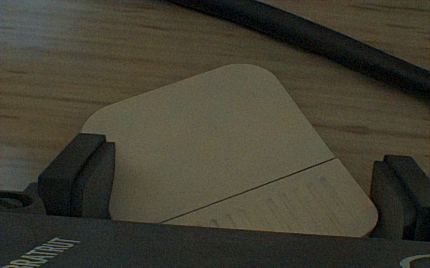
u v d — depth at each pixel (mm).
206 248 91
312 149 180
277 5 220
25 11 216
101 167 161
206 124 189
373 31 217
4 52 211
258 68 200
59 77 209
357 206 165
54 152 200
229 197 173
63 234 95
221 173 178
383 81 208
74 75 209
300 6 220
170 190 176
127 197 176
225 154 181
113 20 216
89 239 93
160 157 183
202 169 179
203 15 217
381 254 95
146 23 216
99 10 217
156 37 214
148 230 101
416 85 204
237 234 102
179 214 171
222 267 83
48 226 99
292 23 210
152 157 183
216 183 176
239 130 186
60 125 203
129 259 85
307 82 210
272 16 210
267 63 212
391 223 152
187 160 181
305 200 169
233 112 190
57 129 203
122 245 91
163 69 210
